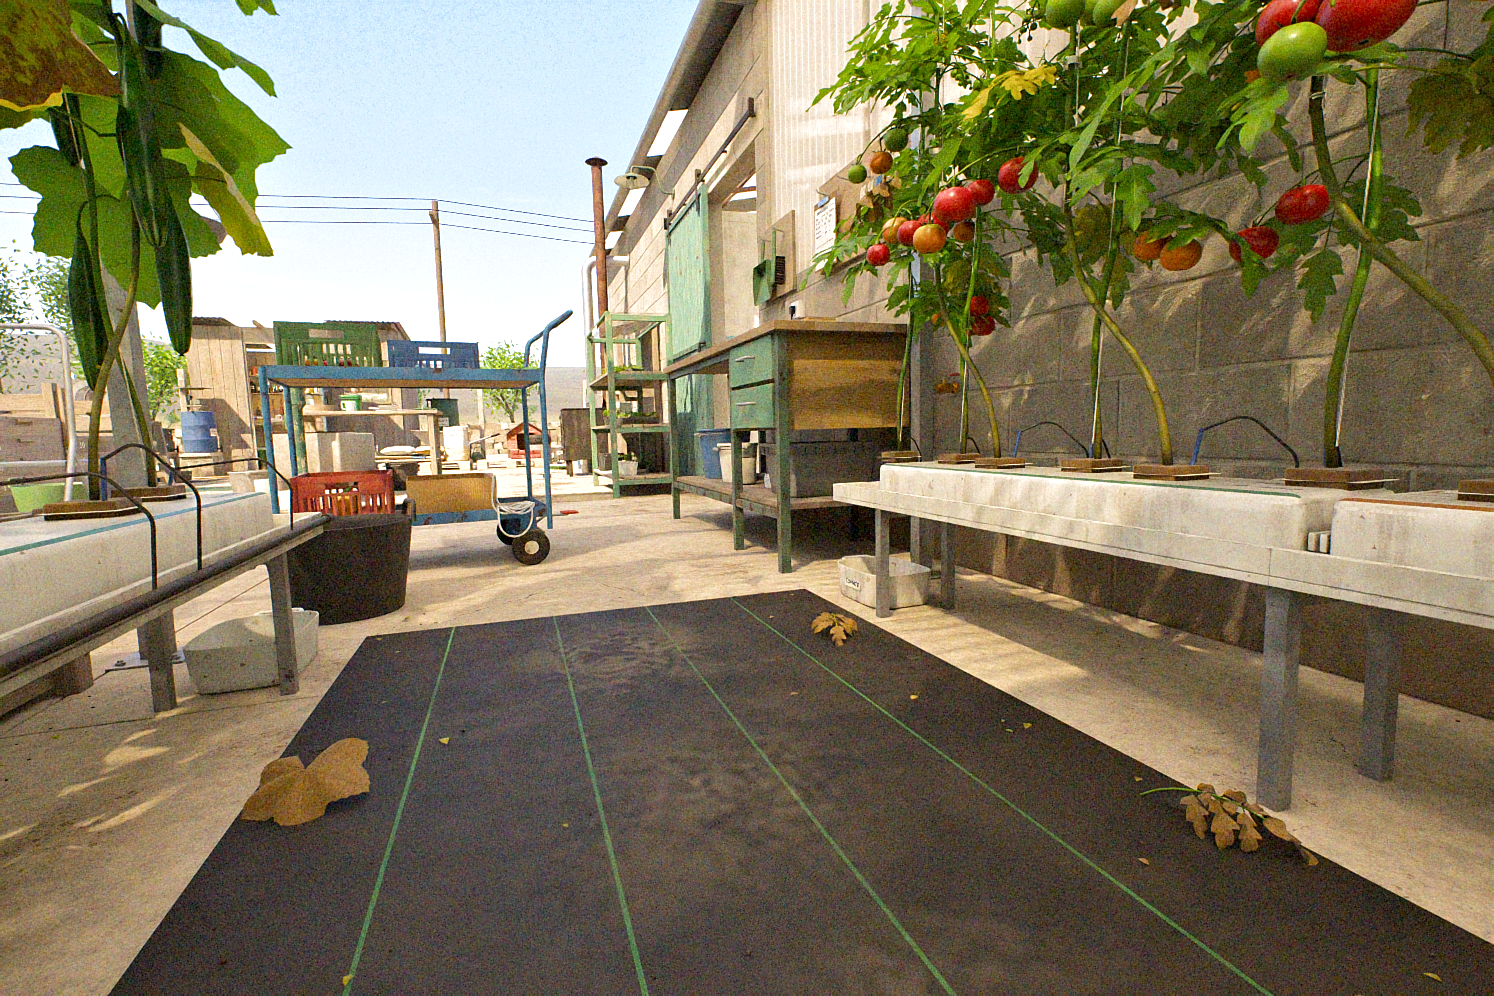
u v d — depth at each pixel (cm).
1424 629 116.7
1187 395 154.6
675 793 92.4
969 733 108.1
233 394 1064.1
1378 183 87.1
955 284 174.8
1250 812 82.1
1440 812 84.4
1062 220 156.8
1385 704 90.4
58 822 90.0
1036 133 140.0
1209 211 147.5
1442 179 111.3
